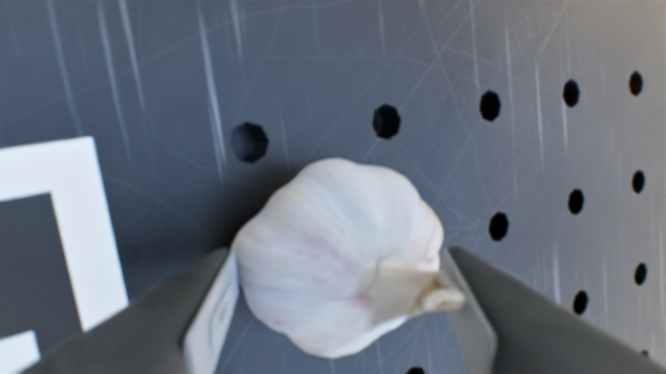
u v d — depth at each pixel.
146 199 0.142
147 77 0.140
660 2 0.261
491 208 0.211
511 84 0.211
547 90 0.223
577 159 0.237
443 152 0.196
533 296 0.103
